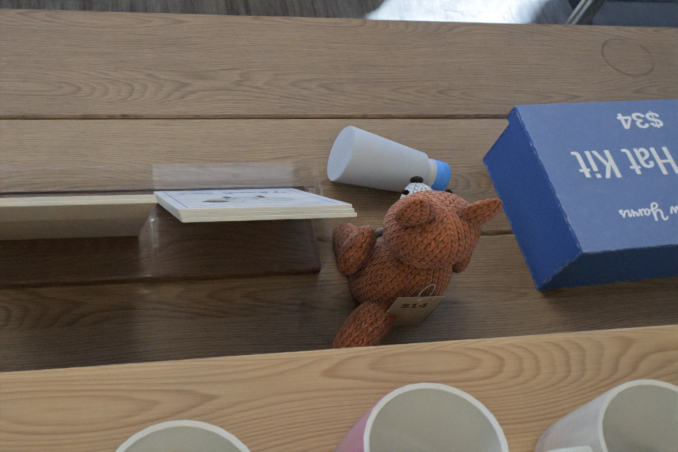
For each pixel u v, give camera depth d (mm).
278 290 783
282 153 873
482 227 869
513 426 594
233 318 758
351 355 601
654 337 658
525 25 1060
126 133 850
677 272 870
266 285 783
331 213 653
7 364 696
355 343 729
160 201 751
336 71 953
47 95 858
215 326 751
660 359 648
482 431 504
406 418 550
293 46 962
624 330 657
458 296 817
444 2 2221
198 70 915
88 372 557
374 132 913
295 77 936
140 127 857
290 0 2114
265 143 876
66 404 543
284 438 558
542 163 805
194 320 750
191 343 737
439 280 738
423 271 724
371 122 920
